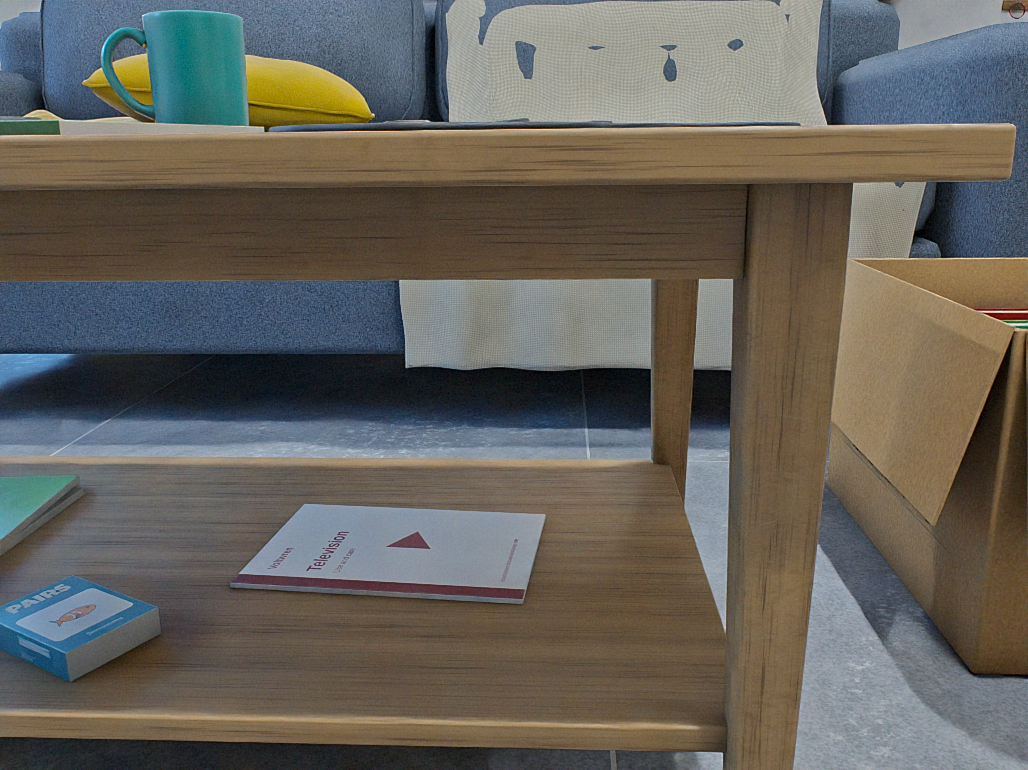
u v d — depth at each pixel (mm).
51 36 1883
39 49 2008
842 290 409
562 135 361
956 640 814
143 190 423
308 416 1547
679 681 533
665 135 359
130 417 1553
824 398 421
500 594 629
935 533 860
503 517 758
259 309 1387
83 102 1876
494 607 620
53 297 1398
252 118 1405
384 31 1836
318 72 1447
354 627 596
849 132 355
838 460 1163
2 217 429
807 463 430
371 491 829
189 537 736
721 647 568
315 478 863
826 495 1179
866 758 678
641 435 1427
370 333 1388
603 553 699
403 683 534
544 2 1798
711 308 1335
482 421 1508
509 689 527
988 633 772
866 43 1922
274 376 1817
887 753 683
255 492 830
